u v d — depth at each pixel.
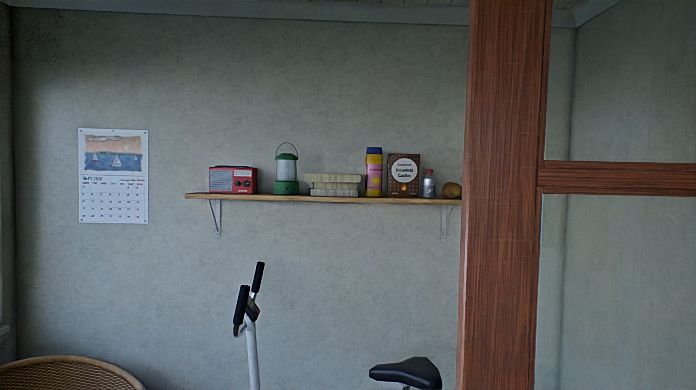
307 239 2.033
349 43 1.992
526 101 0.705
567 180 0.711
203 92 1.983
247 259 2.029
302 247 2.034
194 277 2.026
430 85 2.013
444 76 2.013
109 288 2.016
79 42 1.955
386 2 1.917
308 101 1.999
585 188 0.716
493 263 0.719
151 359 2.039
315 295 2.048
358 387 2.077
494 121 0.707
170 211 2.006
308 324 2.054
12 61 1.951
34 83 1.958
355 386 2.077
